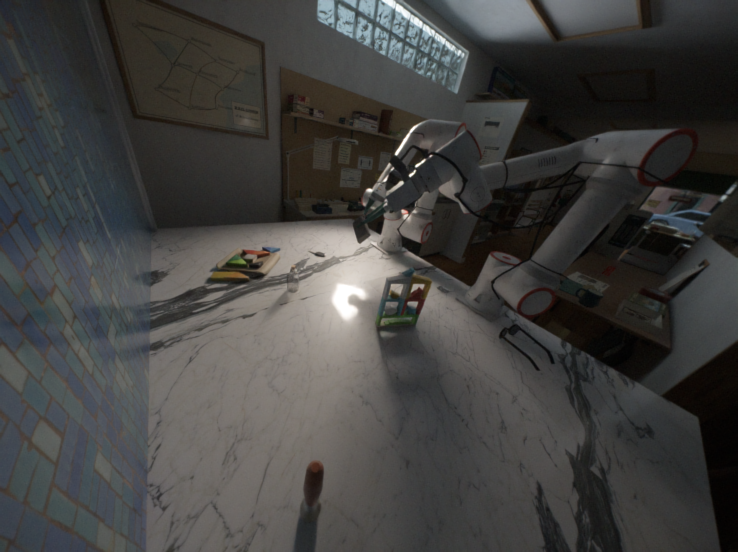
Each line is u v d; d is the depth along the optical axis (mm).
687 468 500
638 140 520
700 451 541
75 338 252
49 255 242
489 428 503
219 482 358
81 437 222
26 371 177
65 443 199
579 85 3293
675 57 2261
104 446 257
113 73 1313
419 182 573
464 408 535
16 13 300
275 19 1604
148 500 329
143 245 762
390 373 584
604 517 401
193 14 1373
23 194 225
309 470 271
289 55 1744
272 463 389
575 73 2963
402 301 685
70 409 216
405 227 1155
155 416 419
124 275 480
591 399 620
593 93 3457
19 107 254
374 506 363
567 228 628
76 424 219
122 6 1227
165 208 1741
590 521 393
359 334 686
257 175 2007
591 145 613
